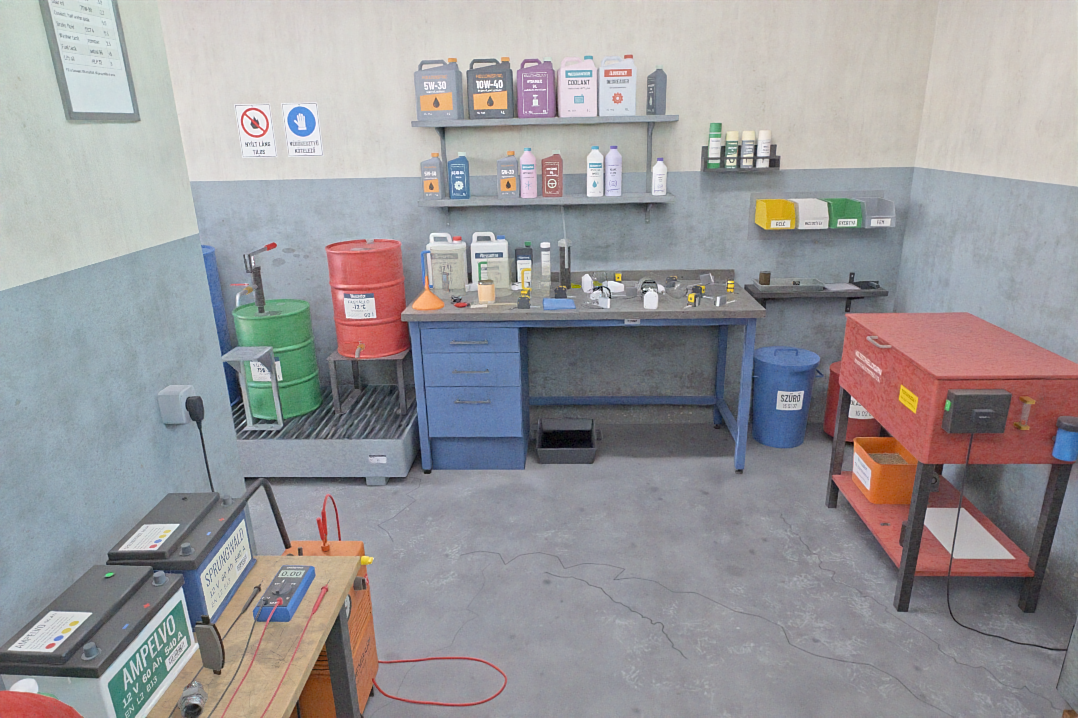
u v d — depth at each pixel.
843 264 3.904
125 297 1.559
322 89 3.716
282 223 3.962
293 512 3.369
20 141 1.265
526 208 3.876
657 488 3.510
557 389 4.224
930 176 3.554
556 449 3.728
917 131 3.660
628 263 3.953
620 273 3.873
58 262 1.356
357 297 3.611
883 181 3.750
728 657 2.394
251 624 1.419
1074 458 2.250
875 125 3.659
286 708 1.212
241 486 2.098
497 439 3.682
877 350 2.723
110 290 1.508
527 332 4.113
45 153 1.325
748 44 3.558
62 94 1.363
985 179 3.083
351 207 3.915
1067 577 2.589
